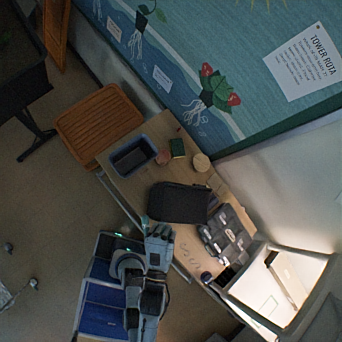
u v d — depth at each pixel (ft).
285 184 2.425
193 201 2.365
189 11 1.744
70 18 4.314
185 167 3.297
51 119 5.526
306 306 1.582
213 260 3.165
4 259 4.292
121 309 4.575
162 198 2.282
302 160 1.954
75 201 5.394
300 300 3.072
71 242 5.136
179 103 3.213
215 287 3.170
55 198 5.213
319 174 1.836
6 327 3.675
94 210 5.527
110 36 3.376
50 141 5.422
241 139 2.578
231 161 3.180
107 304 4.518
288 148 2.038
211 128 2.974
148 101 4.165
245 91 1.996
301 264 3.151
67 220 5.219
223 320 6.075
